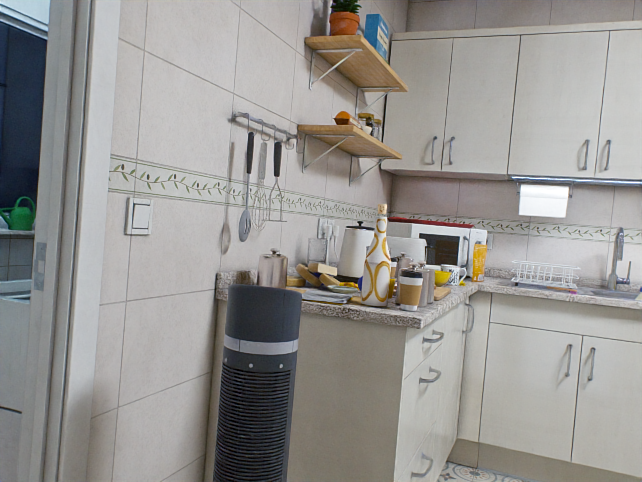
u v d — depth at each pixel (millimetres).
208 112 1574
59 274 1182
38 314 1202
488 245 3244
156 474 1503
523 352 2638
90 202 1188
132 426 1394
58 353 1182
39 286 1201
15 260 3144
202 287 1624
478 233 2952
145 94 1330
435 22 3366
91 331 1224
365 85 2656
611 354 2507
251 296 1145
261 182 1771
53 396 1187
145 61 1321
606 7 3039
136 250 1349
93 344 1233
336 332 1567
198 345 1631
